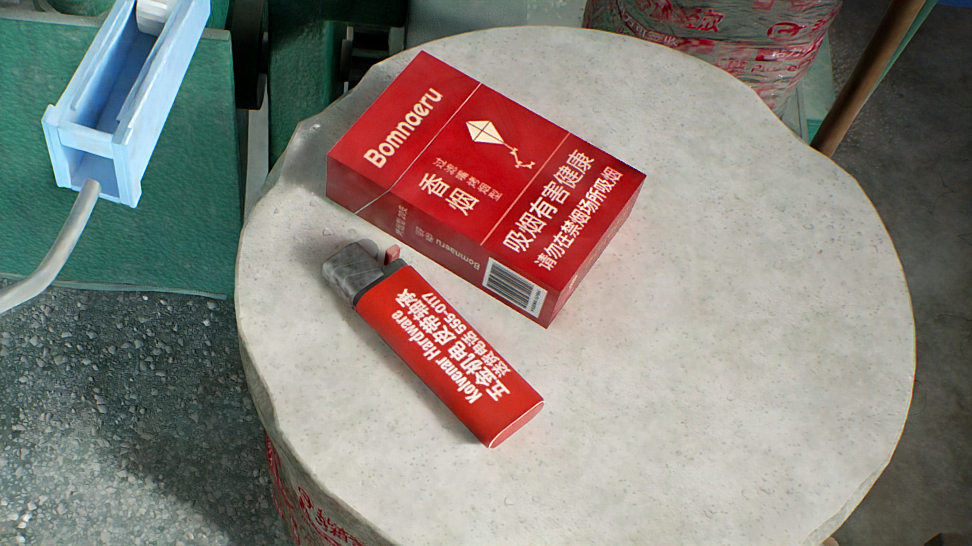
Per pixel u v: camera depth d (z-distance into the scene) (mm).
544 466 346
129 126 214
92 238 495
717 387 362
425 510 339
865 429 357
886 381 364
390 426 350
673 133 403
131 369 510
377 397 354
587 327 368
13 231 495
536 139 371
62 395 503
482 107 376
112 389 506
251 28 780
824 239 387
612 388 359
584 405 356
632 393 358
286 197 387
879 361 368
